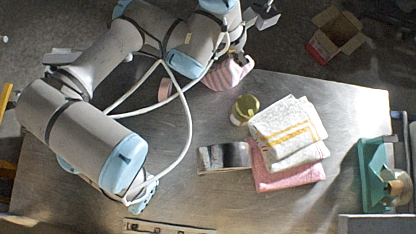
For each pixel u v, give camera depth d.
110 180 0.248
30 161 0.649
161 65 0.757
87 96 0.316
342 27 1.686
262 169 0.639
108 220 0.614
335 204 0.647
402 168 1.064
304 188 0.660
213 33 0.366
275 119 0.696
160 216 0.625
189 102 0.724
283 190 0.657
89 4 1.850
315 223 0.630
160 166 0.665
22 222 0.531
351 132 0.716
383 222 0.262
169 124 0.702
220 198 0.645
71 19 1.801
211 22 0.361
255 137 0.680
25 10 1.828
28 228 0.497
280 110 0.715
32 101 0.263
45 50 1.709
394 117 0.858
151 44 0.392
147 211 0.627
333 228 0.626
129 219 0.604
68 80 0.292
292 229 0.624
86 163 0.251
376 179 0.616
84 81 0.305
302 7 1.923
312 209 0.642
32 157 0.652
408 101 1.707
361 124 0.725
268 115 0.713
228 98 0.732
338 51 1.654
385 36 1.896
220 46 0.489
